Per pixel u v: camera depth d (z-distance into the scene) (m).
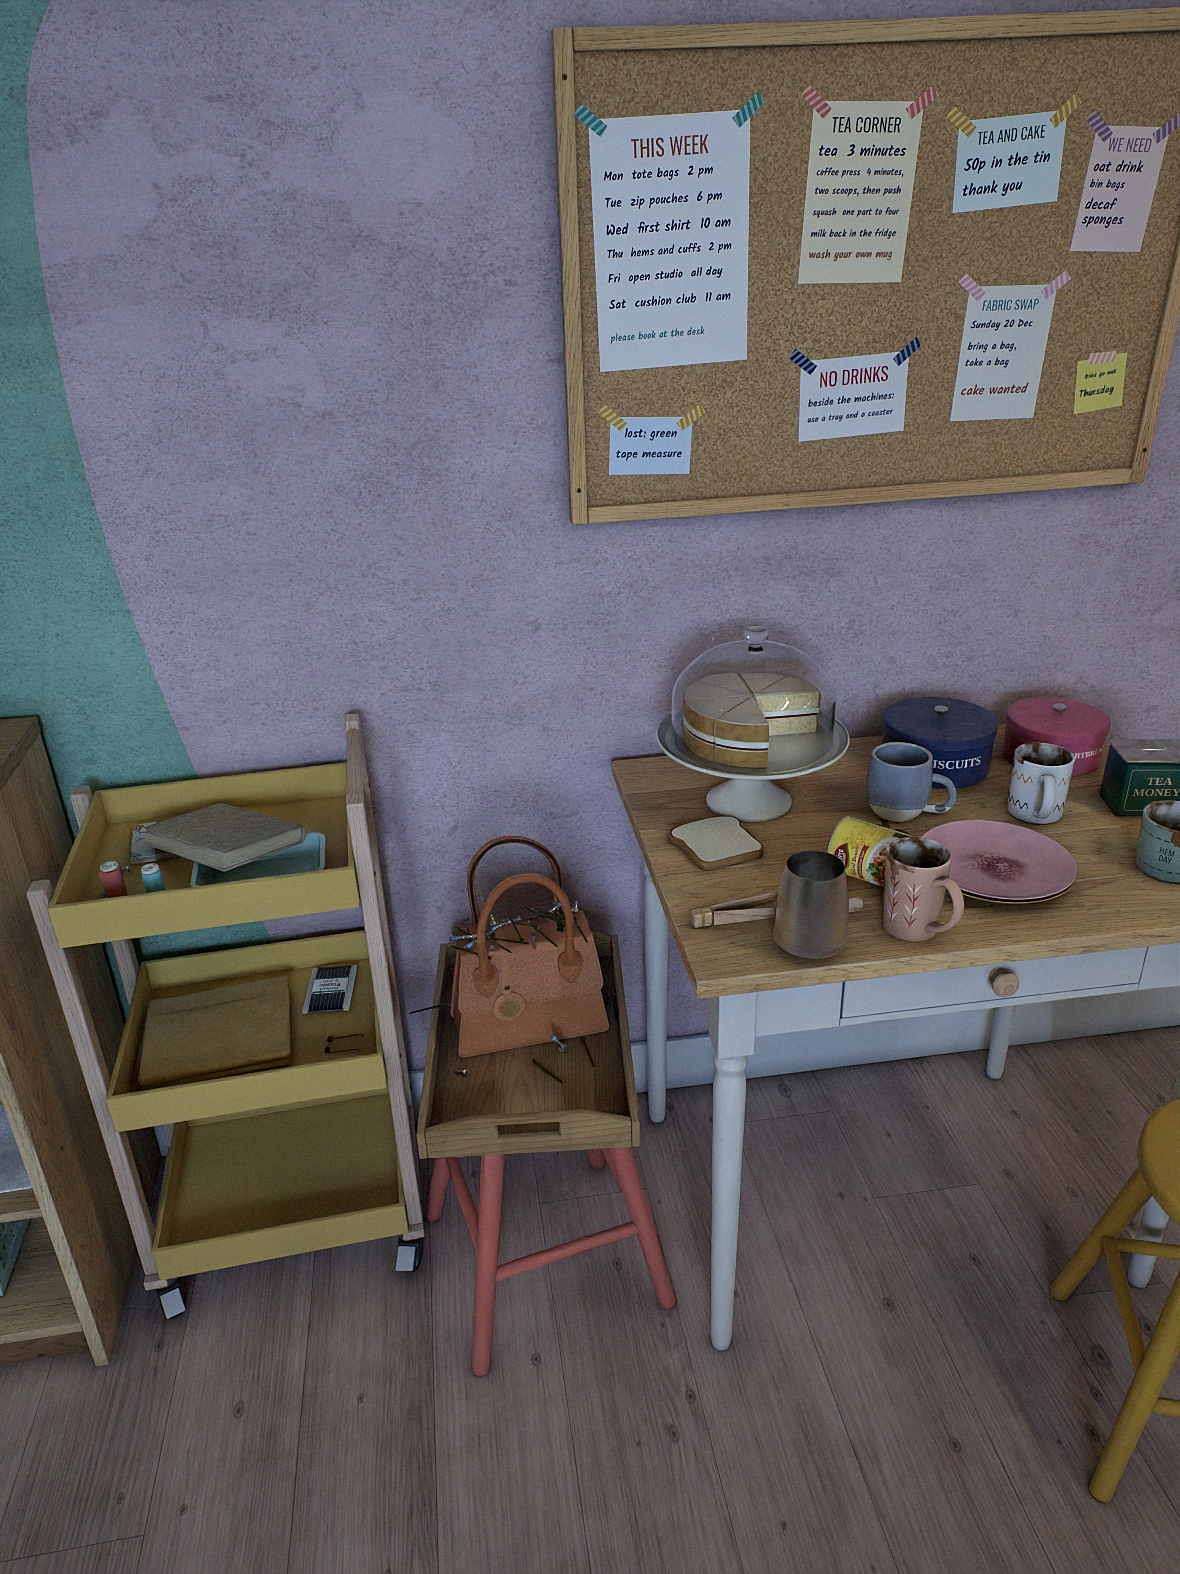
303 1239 1.759
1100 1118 2.098
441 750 1.803
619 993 1.682
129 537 1.581
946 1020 2.219
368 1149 1.949
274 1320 1.774
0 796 1.507
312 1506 1.523
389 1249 1.885
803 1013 1.406
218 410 1.522
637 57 1.397
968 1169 1.998
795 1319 1.744
